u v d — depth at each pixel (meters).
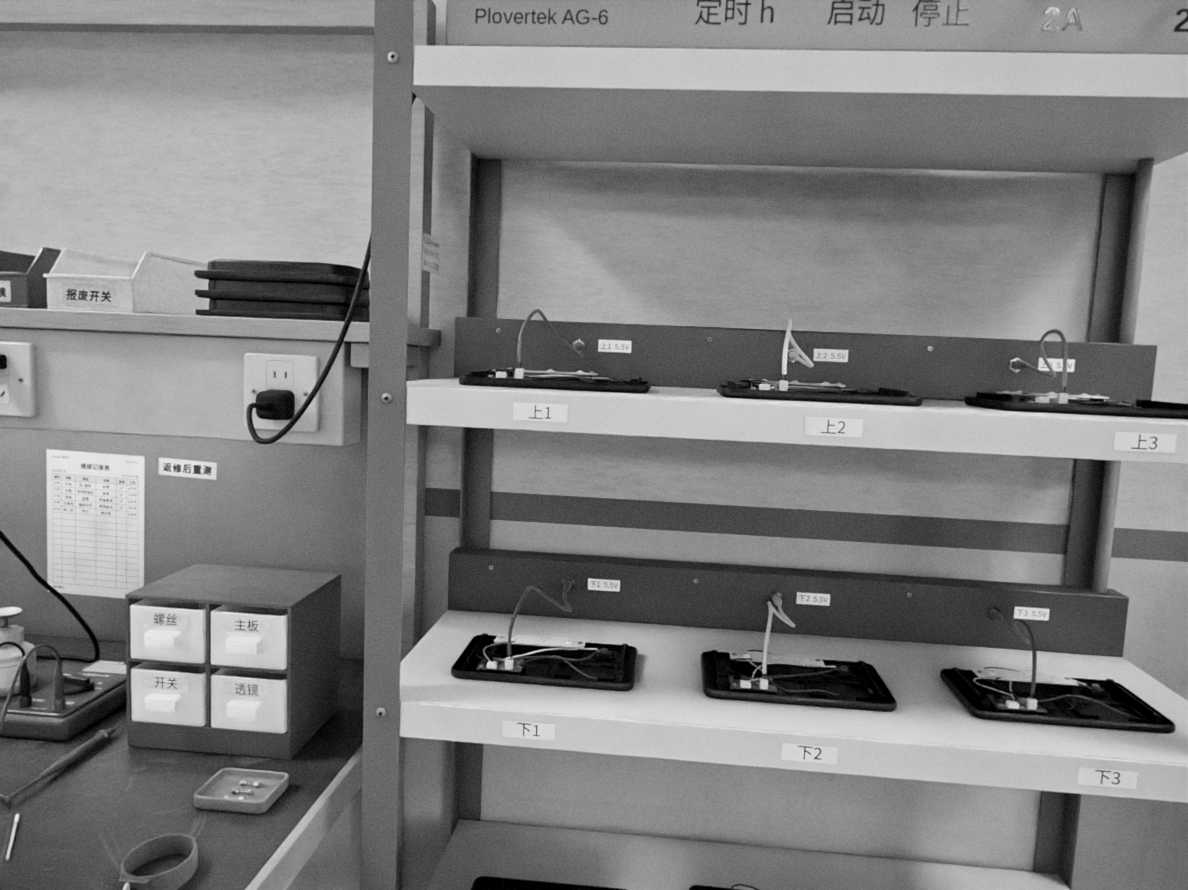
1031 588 1.060
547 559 1.102
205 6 1.130
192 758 0.925
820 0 0.738
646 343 1.061
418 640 1.209
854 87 0.732
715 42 0.749
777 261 1.143
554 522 1.206
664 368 1.062
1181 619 1.141
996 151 0.999
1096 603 1.043
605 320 1.171
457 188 1.172
